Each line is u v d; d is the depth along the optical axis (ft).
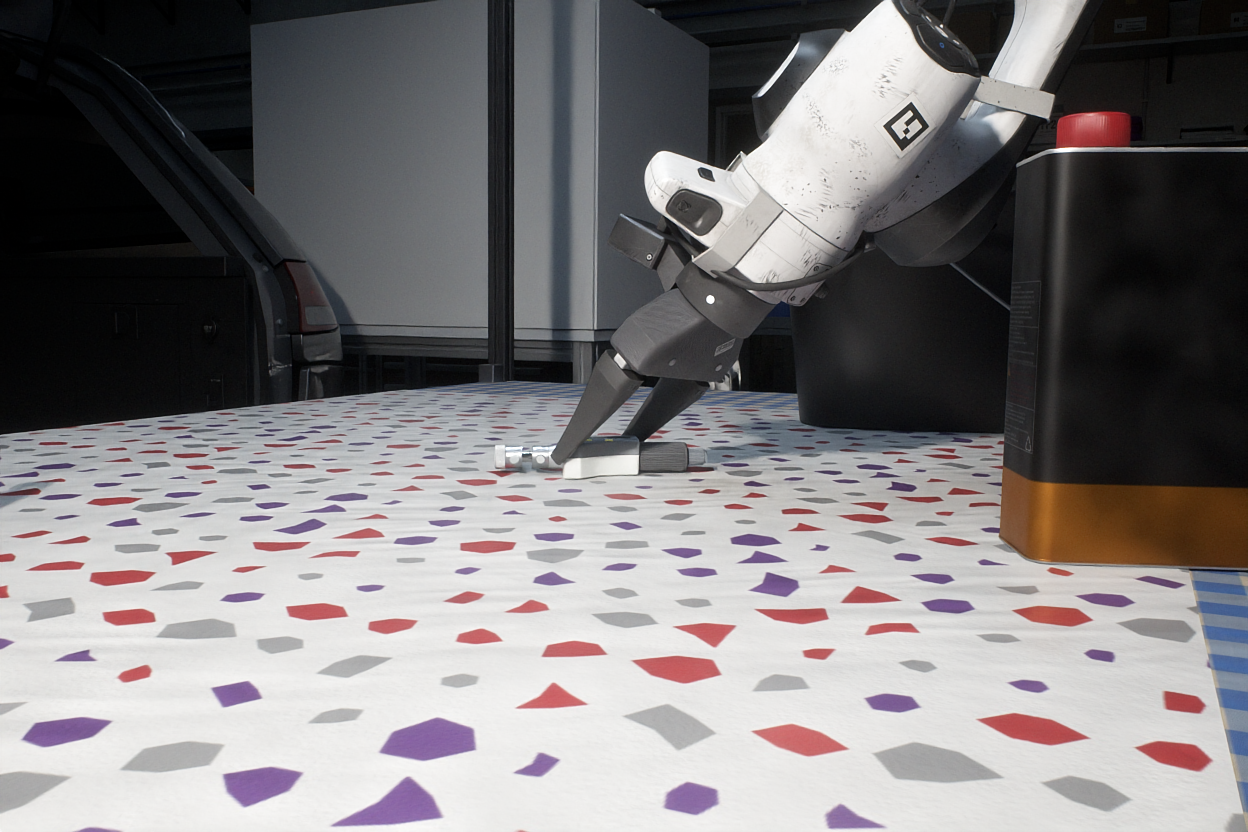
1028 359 1.708
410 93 7.576
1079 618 1.388
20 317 6.673
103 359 6.381
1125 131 1.640
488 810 0.847
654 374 2.277
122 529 1.863
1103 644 1.282
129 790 0.875
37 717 1.025
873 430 3.460
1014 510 1.770
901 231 2.392
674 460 2.513
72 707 1.051
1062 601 1.468
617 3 7.155
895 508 2.130
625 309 7.521
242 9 24.621
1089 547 1.668
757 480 2.452
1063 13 2.342
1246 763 0.959
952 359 3.371
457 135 7.442
